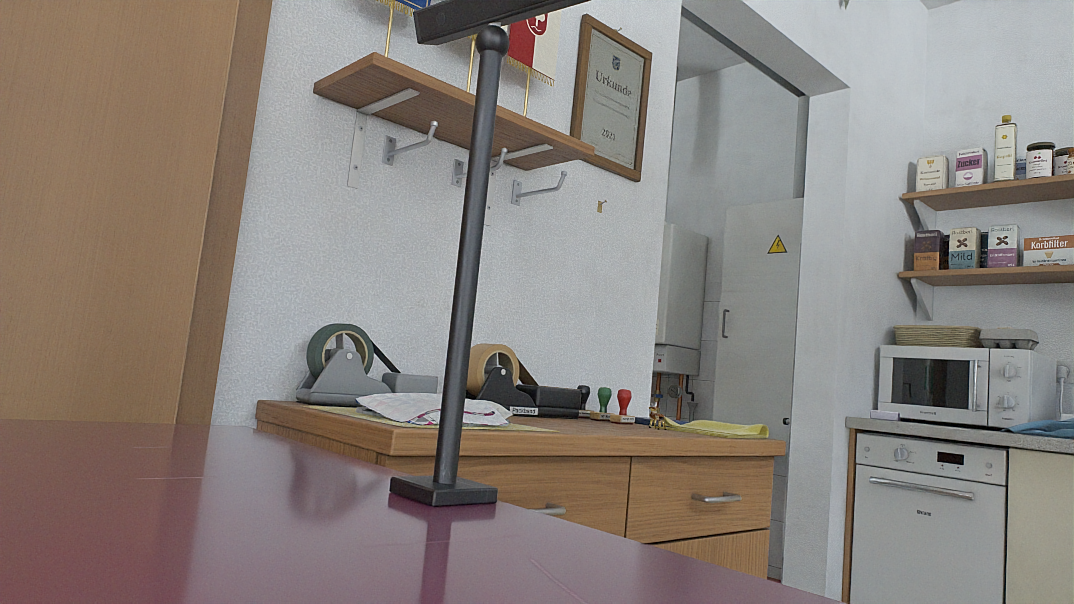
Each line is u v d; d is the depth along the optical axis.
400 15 1.276
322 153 1.170
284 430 1.007
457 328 0.554
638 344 1.714
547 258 1.513
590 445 1.016
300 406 1.015
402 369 1.267
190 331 1.013
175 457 0.617
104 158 0.928
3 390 0.853
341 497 0.510
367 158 1.226
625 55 1.678
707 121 3.838
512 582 0.340
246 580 0.304
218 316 1.039
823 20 2.405
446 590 0.317
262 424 1.063
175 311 0.983
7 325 0.856
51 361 0.886
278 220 1.118
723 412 3.254
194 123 1.004
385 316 1.245
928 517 2.274
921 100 3.010
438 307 1.322
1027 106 2.751
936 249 2.744
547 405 1.372
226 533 0.379
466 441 0.867
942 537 2.238
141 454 0.615
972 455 2.206
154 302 0.966
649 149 1.755
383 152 1.244
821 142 2.592
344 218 1.195
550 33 1.417
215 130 1.023
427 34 0.626
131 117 0.950
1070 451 2.001
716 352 3.581
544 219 1.509
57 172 0.893
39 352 0.877
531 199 1.485
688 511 1.207
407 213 1.279
